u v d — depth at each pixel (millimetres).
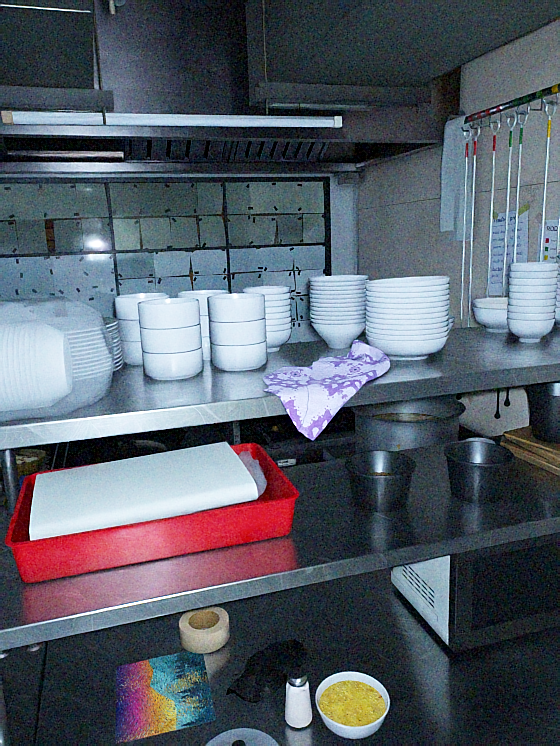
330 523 1292
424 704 1251
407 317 1221
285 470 1596
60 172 2776
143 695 1301
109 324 1202
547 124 1898
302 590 1668
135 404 1009
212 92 2043
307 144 2943
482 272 2289
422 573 1484
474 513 1315
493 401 2302
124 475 1288
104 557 1129
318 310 1412
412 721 1209
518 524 1259
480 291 2313
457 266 2444
